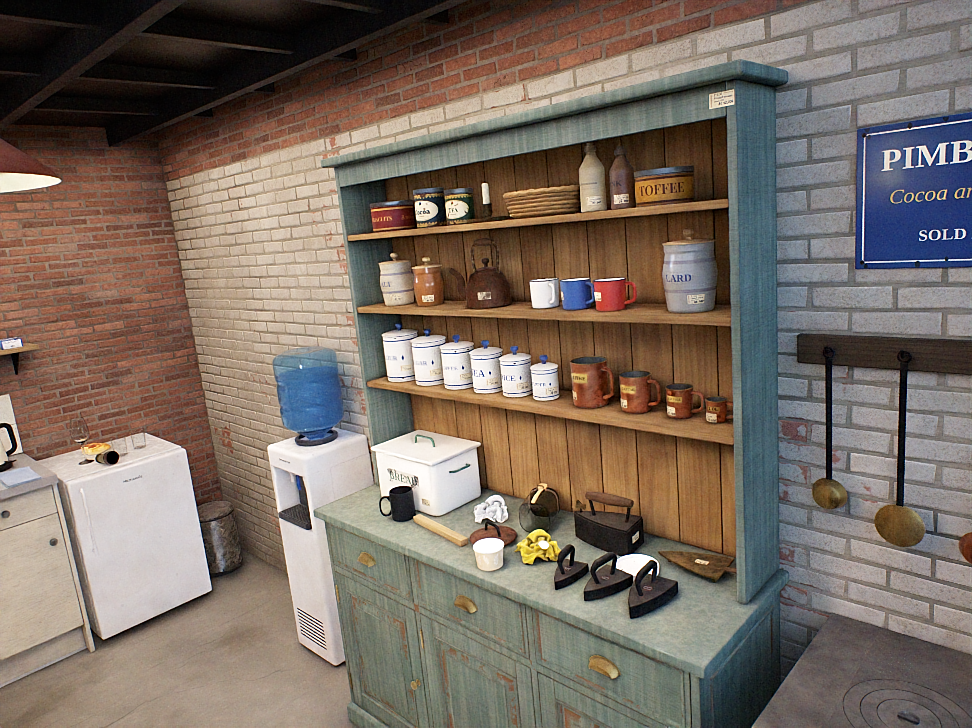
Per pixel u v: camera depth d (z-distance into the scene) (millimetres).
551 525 2155
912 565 1563
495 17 2052
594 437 2101
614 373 2000
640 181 1635
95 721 2767
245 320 3570
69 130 3529
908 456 1523
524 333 2211
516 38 2015
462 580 1978
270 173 3101
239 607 3537
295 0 2001
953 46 1319
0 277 3359
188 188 3708
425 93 2324
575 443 2159
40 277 3479
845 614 1695
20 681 3082
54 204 3501
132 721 2746
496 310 2024
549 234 2058
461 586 1988
